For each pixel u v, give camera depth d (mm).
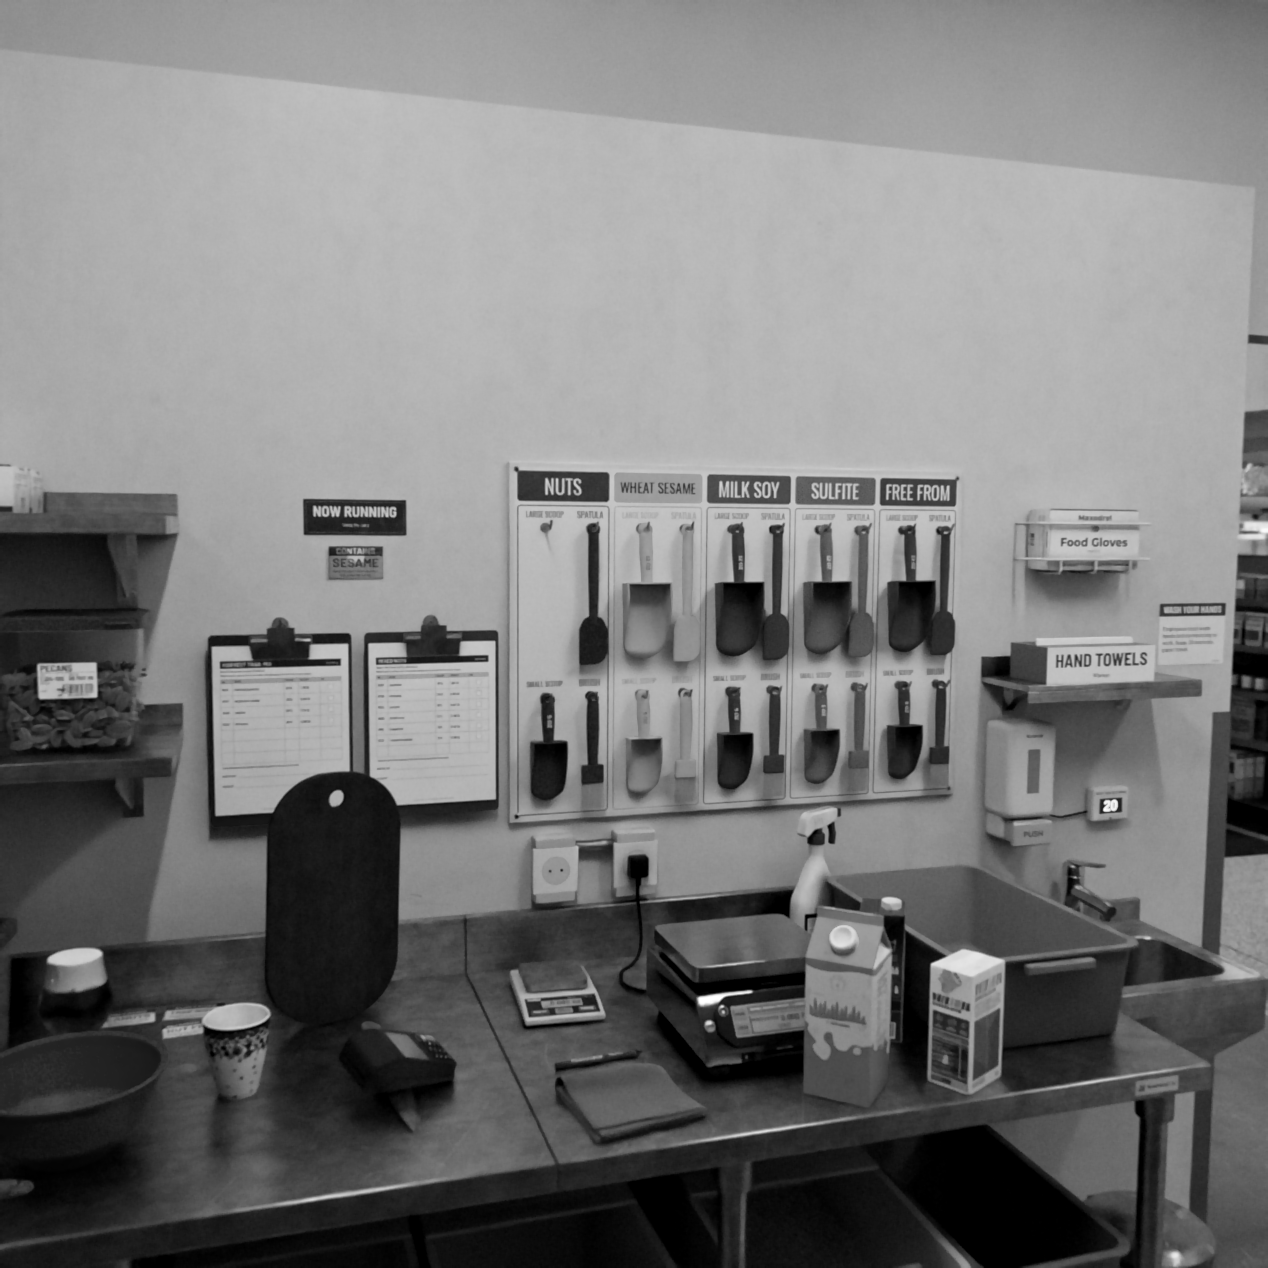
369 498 2074
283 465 2028
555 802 2204
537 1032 1917
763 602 2225
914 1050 1861
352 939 1954
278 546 2037
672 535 2227
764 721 2312
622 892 2234
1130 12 2436
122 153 1918
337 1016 1949
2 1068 1574
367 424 2063
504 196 2099
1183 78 2485
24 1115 1419
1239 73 2524
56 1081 1620
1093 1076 1777
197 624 2009
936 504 2382
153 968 2014
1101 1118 2638
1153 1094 1794
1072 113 2416
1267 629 6860
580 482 2168
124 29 1907
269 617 2042
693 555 2243
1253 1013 2278
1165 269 2507
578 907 2225
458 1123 1623
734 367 2248
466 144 2073
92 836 1988
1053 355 2445
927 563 2387
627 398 2193
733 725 2257
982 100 2355
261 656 2016
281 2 1971
